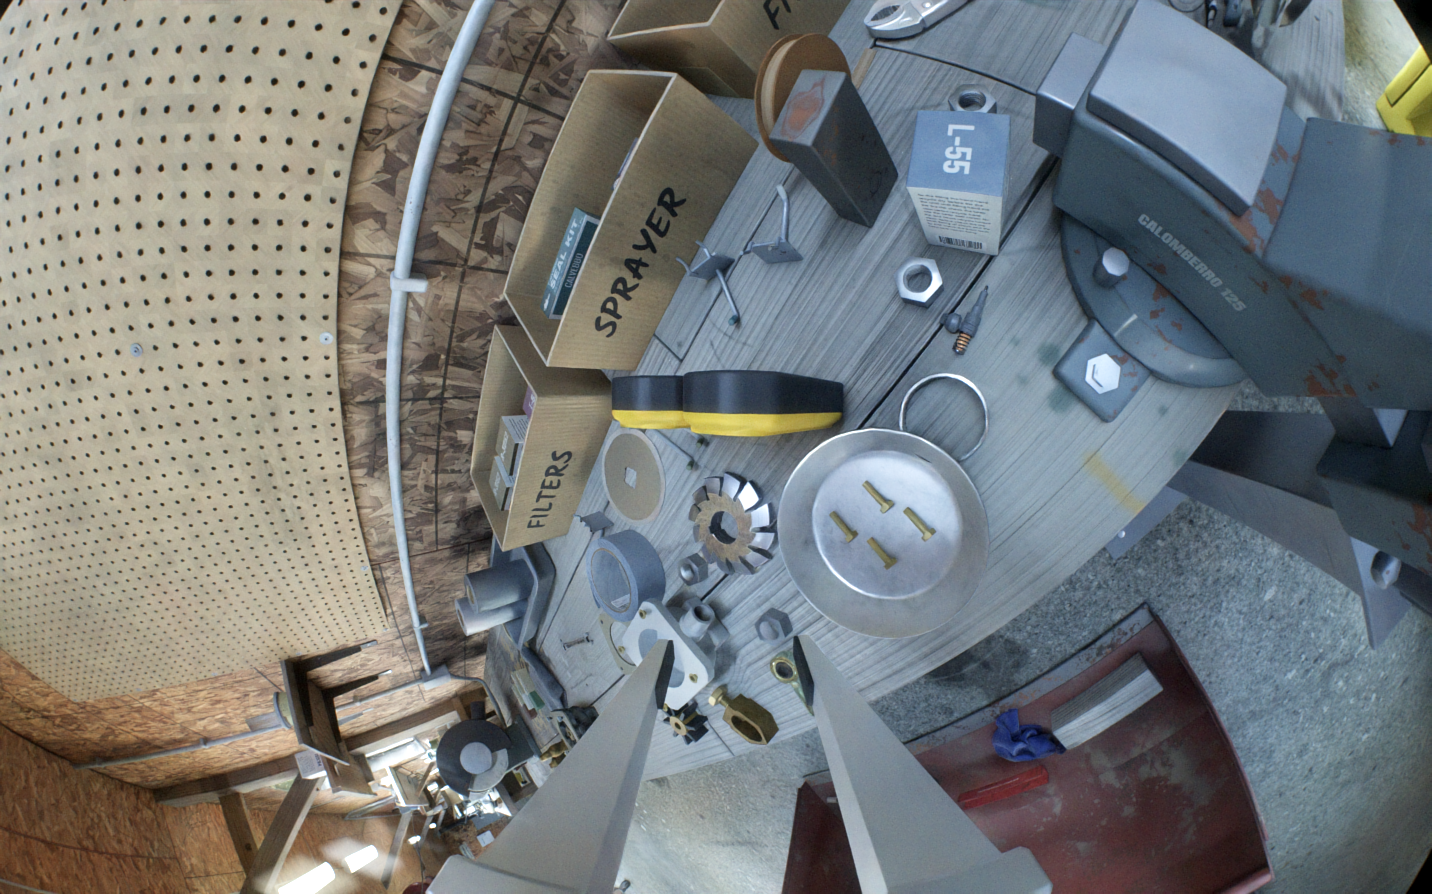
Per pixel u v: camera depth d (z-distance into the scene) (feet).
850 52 0.686
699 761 1.457
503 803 3.800
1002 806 2.293
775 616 1.060
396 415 1.354
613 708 0.319
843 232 0.829
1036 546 0.627
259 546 1.128
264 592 1.261
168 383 0.523
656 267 1.092
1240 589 1.094
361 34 0.402
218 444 0.781
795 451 1.005
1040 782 2.045
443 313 1.291
